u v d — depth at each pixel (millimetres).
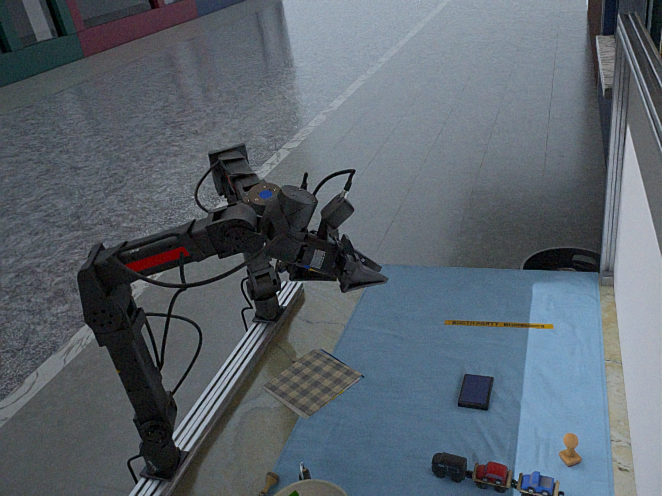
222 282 3486
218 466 1155
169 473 1110
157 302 3400
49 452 2464
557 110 5246
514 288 1522
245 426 1239
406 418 1187
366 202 4162
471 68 7054
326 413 1234
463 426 1146
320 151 5268
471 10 10840
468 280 1587
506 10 10253
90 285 897
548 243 3303
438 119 5546
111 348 973
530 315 1414
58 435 2547
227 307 3237
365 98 6607
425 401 1220
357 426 1189
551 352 1290
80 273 886
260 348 1430
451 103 5931
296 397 1287
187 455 1148
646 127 979
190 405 2584
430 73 7151
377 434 1162
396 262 3378
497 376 1251
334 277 1032
